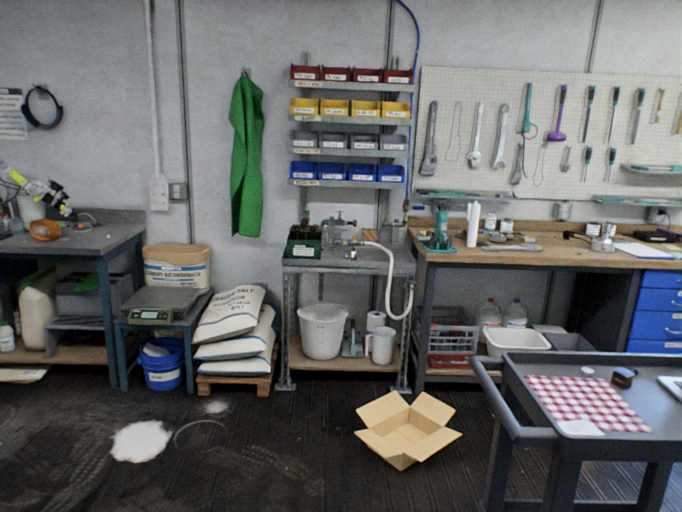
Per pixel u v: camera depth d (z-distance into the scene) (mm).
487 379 1439
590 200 3110
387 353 2887
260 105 2800
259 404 2684
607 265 2555
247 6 2746
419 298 3285
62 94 2863
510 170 3019
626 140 2979
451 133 2946
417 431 2496
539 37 2823
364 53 2830
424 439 2279
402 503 2031
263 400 2723
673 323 2696
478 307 3312
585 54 2855
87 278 2920
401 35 2805
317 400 2744
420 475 2196
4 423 2436
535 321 3351
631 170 2908
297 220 3111
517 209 3118
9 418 2476
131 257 3162
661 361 1613
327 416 2601
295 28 2784
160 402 2664
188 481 2104
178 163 2992
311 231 2755
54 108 2885
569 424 1288
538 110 2917
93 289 2884
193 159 2987
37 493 2005
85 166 2987
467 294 3283
